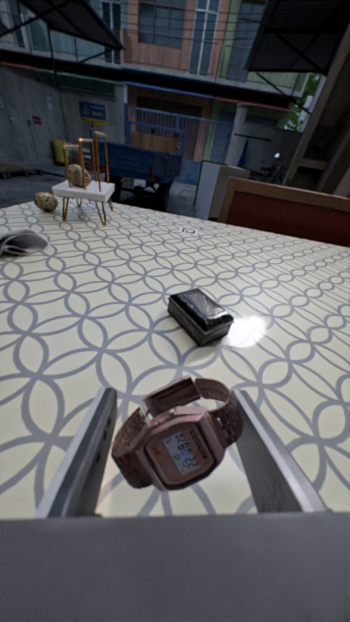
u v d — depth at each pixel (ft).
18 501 0.410
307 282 1.429
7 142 16.843
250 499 0.463
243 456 0.302
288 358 0.826
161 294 1.059
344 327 1.056
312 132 3.688
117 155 9.686
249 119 33.982
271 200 2.563
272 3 10.457
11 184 12.763
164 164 9.615
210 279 1.263
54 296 0.926
